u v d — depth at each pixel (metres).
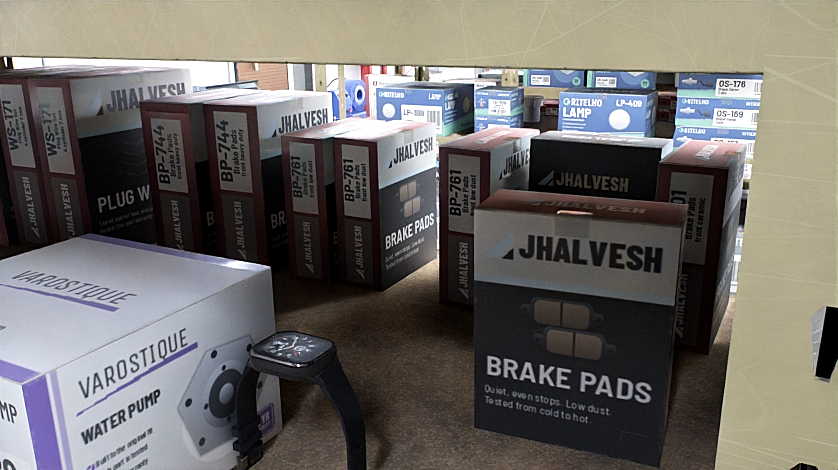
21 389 0.342
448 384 0.589
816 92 0.144
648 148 0.677
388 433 0.522
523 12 0.168
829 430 0.160
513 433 0.514
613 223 0.444
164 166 0.852
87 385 0.374
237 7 0.204
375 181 0.749
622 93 1.651
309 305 0.752
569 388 0.487
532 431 0.507
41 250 0.533
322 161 0.762
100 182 0.877
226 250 0.859
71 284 0.464
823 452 0.162
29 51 0.250
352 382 0.594
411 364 0.623
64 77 0.856
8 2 0.248
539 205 0.480
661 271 0.441
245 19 0.204
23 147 0.904
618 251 0.448
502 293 0.487
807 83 0.144
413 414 0.546
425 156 0.830
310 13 0.194
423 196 0.838
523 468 0.480
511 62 0.172
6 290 0.456
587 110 1.675
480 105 1.793
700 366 0.612
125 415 0.398
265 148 0.803
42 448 0.355
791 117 0.147
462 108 1.949
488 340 0.501
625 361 0.466
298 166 0.779
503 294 0.487
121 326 0.401
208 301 0.443
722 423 0.171
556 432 0.500
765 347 0.162
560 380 0.488
